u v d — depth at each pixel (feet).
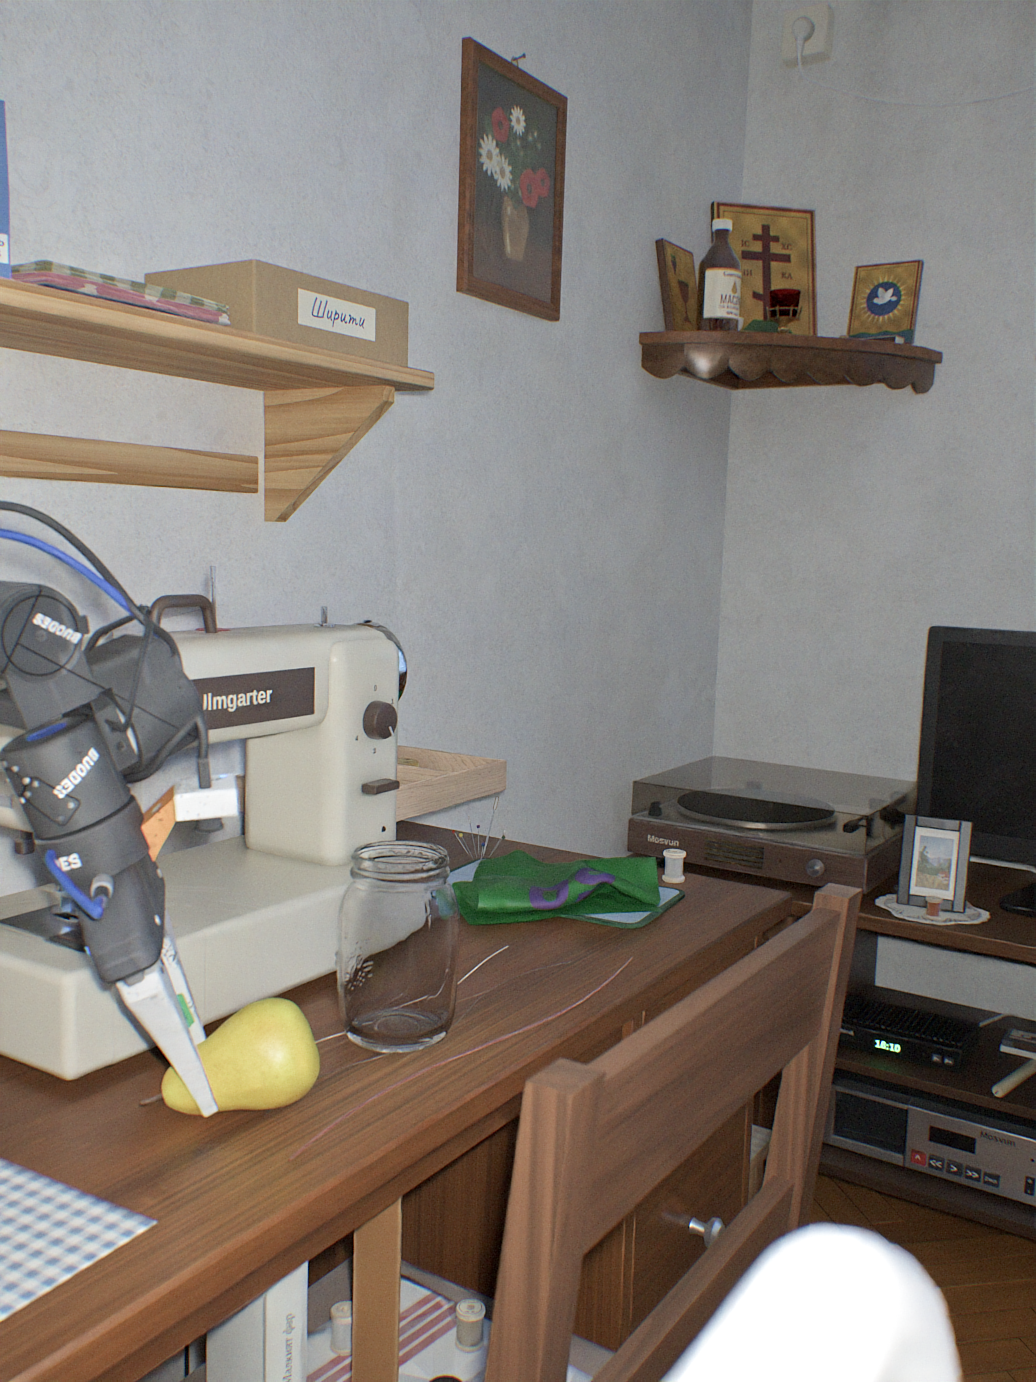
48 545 2.304
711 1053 2.261
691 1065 2.185
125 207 3.911
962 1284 6.165
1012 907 6.199
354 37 4.710
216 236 4.231
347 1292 3.538
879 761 7.631
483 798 5.950
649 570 7.199
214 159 4.194
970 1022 6.620
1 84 3.526
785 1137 2.931
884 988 7.450
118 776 2.315
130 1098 2.570
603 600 6.768
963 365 7.155
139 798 2.850
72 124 3.727
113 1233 2.079
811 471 7.694
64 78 3.691
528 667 6.181
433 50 5.109
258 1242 2.110
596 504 6.602
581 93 6.090
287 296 3.750
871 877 6.387
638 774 7.331
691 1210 3.950
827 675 7.758
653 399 7.037
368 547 5.055
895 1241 6.521
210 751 4.428
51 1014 2.581
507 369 5.777
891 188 7.284
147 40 3.925
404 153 5.015
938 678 6.533
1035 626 7.073
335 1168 2.311
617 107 6.392
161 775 4.248
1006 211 6.960
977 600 7.231
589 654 6.693
